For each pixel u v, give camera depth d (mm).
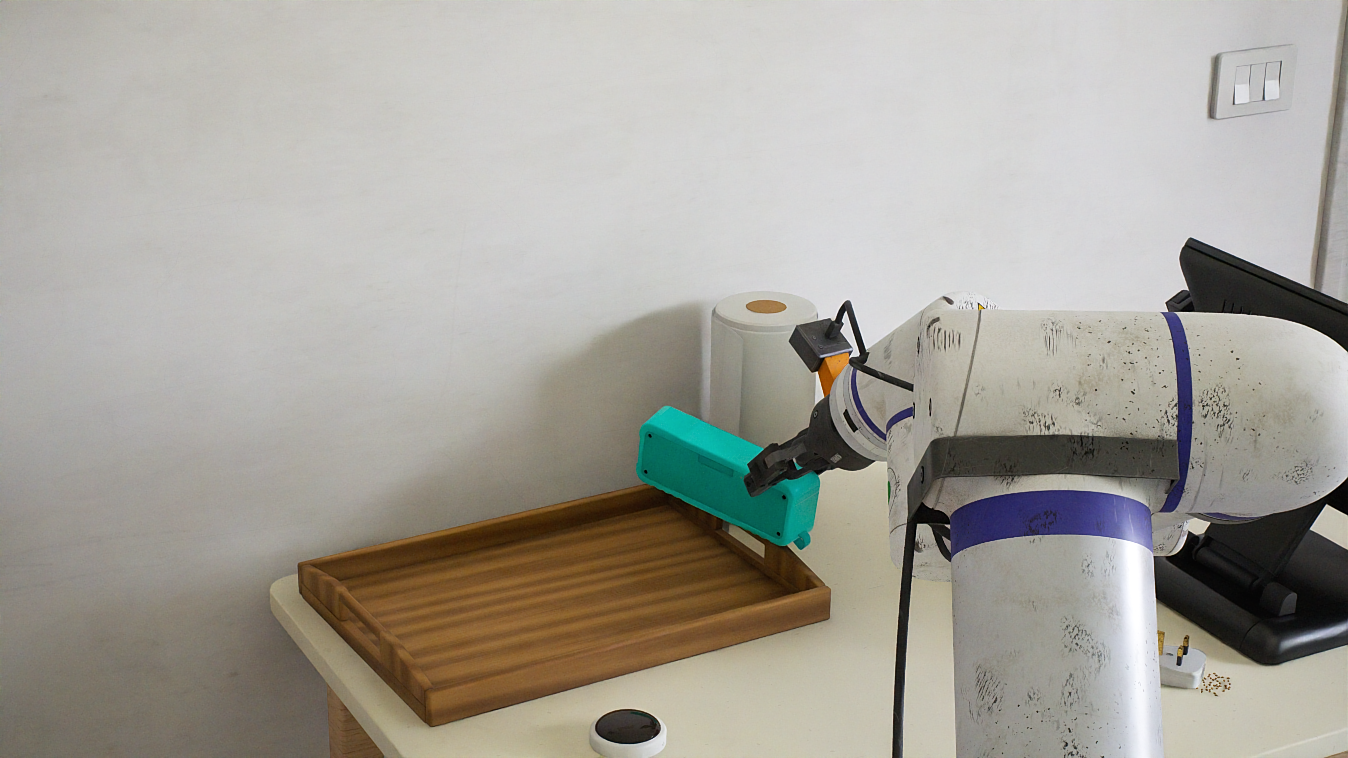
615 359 2394
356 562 2250
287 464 2256
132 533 2202
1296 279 2820
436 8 2171
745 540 2364
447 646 2124
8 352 2086
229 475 2230
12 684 2195
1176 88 2630
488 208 2267
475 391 2328
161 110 2079
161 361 2158
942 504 1357
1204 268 2242
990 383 1323
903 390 1955
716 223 2398
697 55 2321
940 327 1346
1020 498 1309
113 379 2142
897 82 2446
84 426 2144
